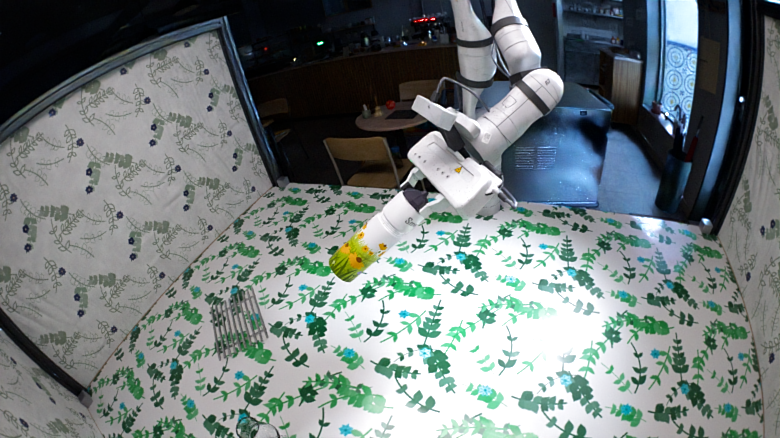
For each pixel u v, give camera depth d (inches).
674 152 65.08
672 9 66.38
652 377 16.91
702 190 59.19
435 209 19.43
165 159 34.85
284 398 23.22
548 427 17.27
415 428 19.75
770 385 8.23
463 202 17.21
